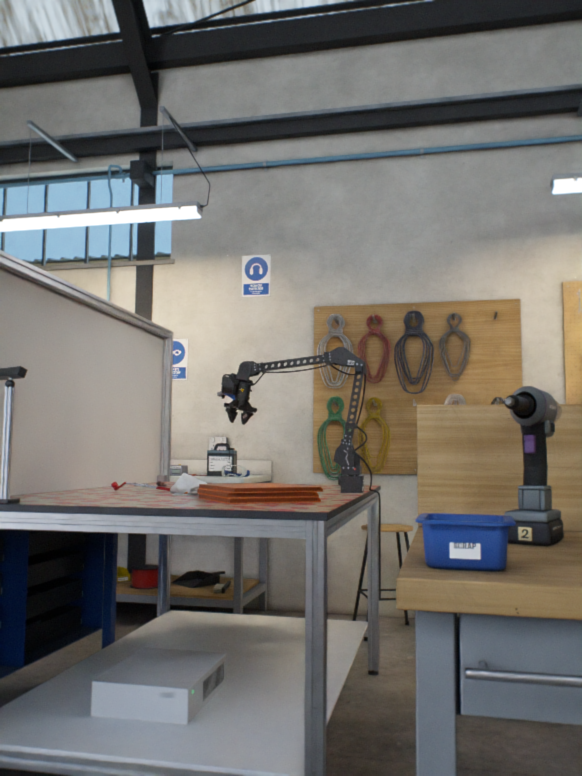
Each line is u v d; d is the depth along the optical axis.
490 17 4.709
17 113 5.581
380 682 3.262
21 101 5.583
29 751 1.934
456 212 4.749
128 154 5.332
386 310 4.773
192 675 2.249
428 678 0.823
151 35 5.221
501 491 1.364
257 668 2.671
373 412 4.729
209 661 2.403
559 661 0.794
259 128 5.031
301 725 2.111
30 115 5.553
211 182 5.161
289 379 4.896
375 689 3.164
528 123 4.698
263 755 1.898
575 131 4.627
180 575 4.917
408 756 2.461
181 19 5.280
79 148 5.338
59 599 3.092
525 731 2.695
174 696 2.124
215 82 5.228
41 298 2.603
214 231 5.121
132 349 3.378
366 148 4.927
